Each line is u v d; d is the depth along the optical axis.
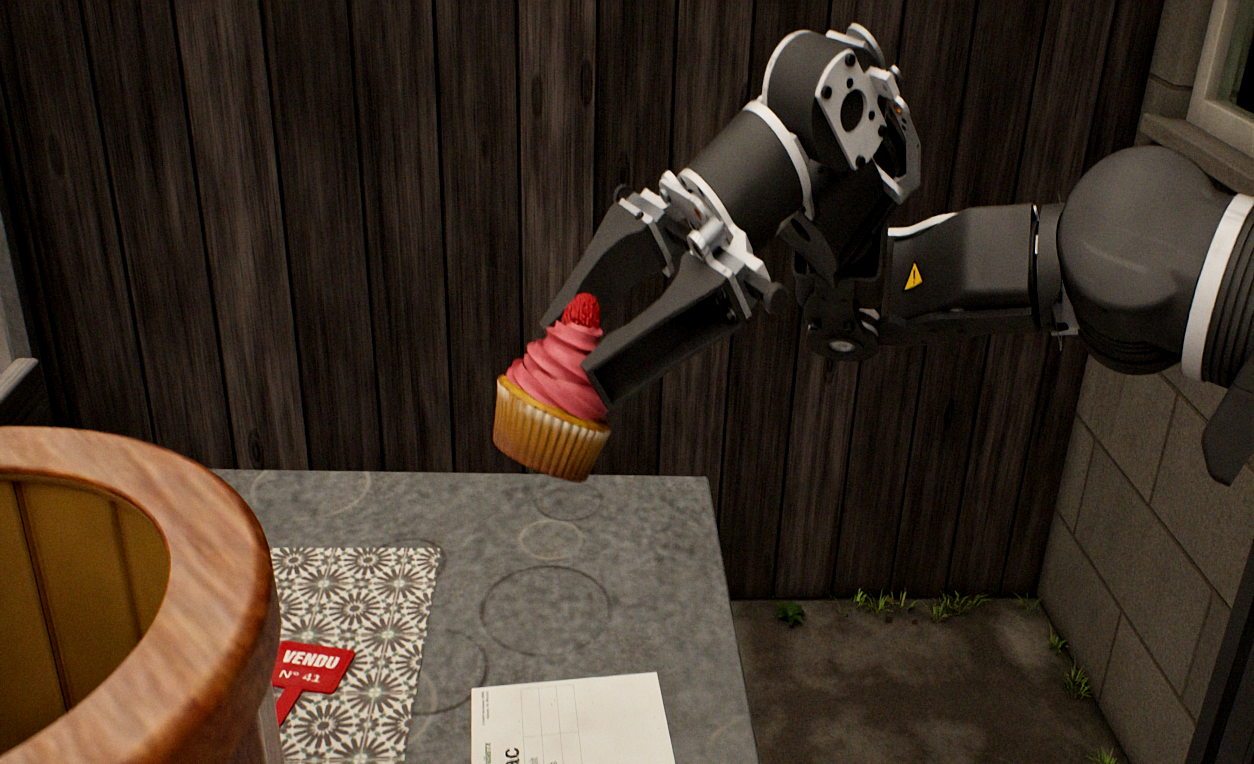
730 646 0.878
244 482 0.989
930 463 2.435
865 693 2.280
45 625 0.555
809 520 2.444
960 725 2.233
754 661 2.323
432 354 2.132
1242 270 0.643
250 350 2.067
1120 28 2.093
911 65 2.054
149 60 1.832
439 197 2.008
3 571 0.537
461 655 0.832
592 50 1.946
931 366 2.332
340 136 1.934
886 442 2.392
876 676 2.329
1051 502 2.537
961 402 2.382
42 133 1.851
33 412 0.923
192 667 0.418
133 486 0.511
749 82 2.028
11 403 0.887
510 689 0.805
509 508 1.004
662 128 2.025
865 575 2.534
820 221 0.649
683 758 0.770
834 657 2.365
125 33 1.809
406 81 1.915
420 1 1.865
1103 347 0.735
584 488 1.047
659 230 0.594
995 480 2.484
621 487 1.056
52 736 0.382
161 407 2.084
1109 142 2.187
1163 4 2.087
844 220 0.657
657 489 1.061
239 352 2.066
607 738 0.775
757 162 0.562
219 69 1.856
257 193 1.951
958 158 2.147
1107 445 2.297
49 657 0.562
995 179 2.179
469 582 0.907
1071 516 2.460
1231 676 0.741
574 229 2.076
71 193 1.898
